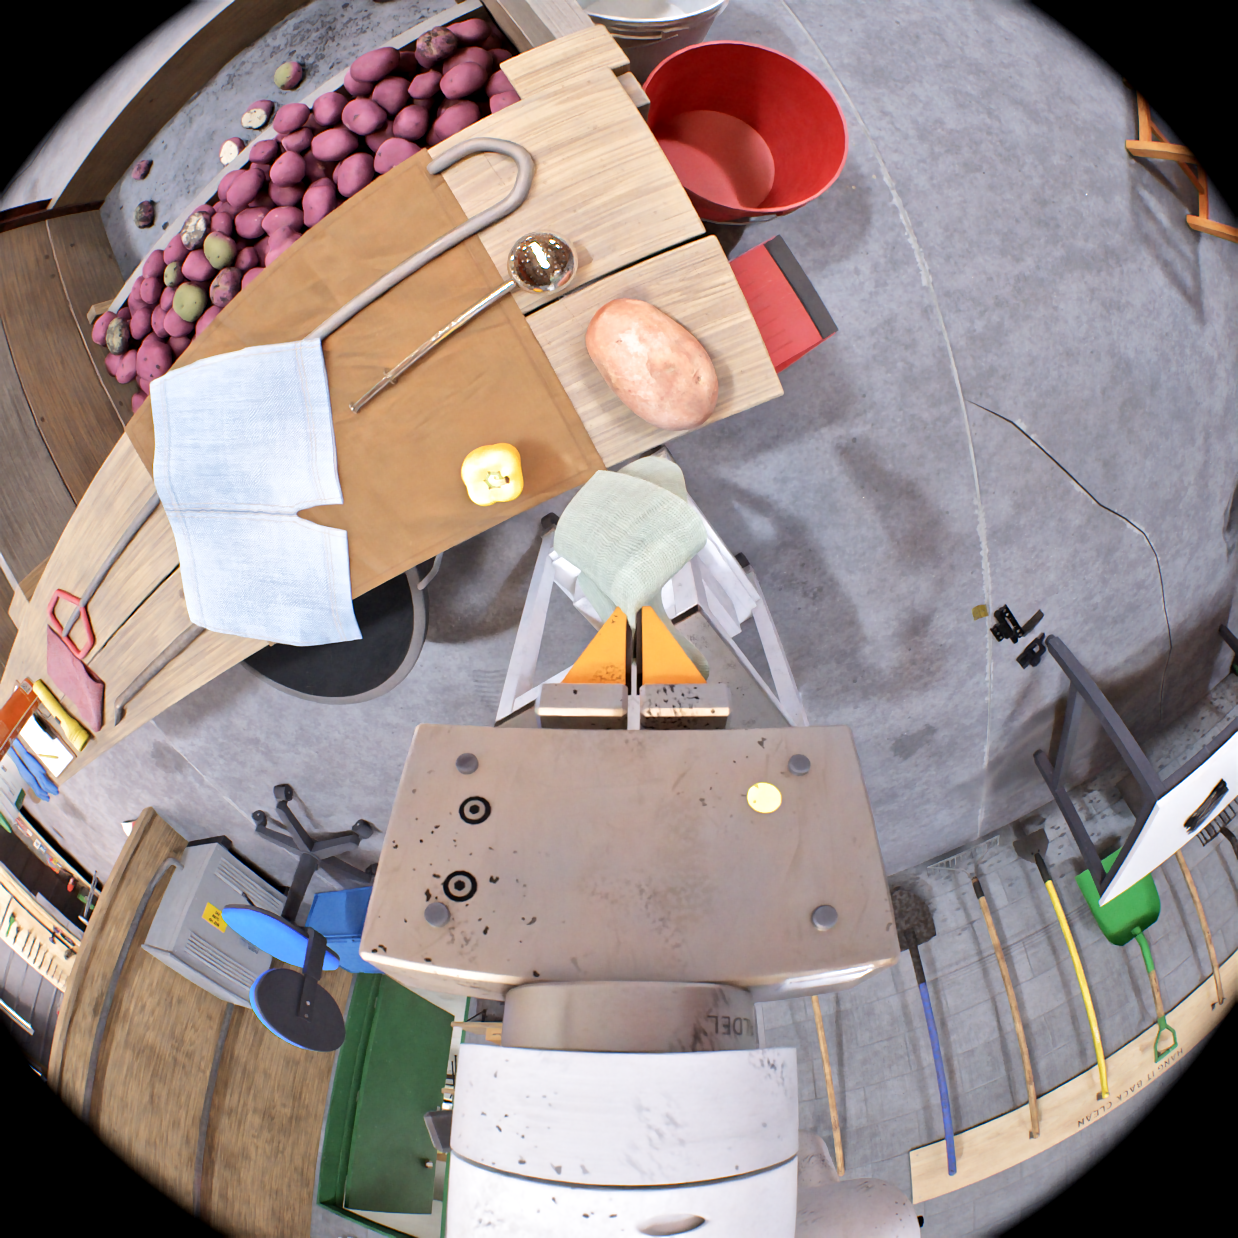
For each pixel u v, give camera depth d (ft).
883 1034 5.298
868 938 0.331
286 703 5.419
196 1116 4.116
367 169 2.109
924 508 4.060
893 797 6.124
